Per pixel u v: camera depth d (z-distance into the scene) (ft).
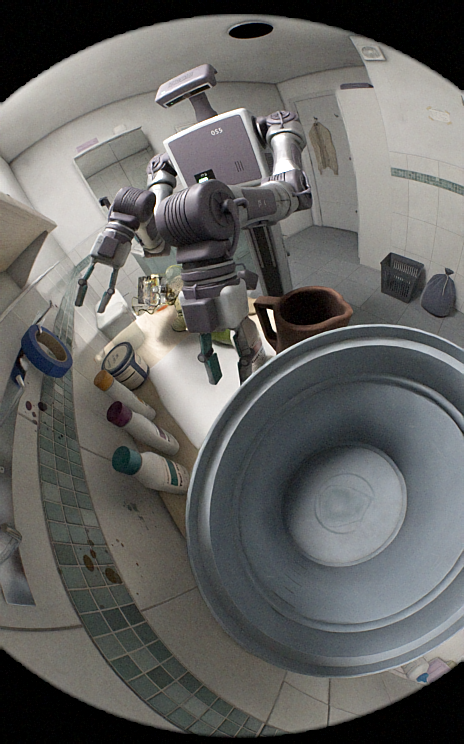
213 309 0.732
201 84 0.638
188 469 1.278
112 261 1.051
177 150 1.345
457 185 1.696
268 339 1.318
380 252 5.199
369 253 5.570
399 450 0.802
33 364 0.798
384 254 5.129
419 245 3.850
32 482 0.461
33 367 0.873
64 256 3.898
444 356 0.438
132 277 5.966
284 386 0.612
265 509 0.747
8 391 0.570
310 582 0.521
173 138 1.217
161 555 0.756
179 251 0.689
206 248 0.625
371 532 0.756
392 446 0.837
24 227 0.583
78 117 1.564
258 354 1.441
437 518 0.459
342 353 0.584
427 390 0.536
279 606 0.343
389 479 0.872
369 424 0.848
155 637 0.299
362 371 0.643
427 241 3.552
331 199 7.142
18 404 0.601
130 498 0.954
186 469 1.268
